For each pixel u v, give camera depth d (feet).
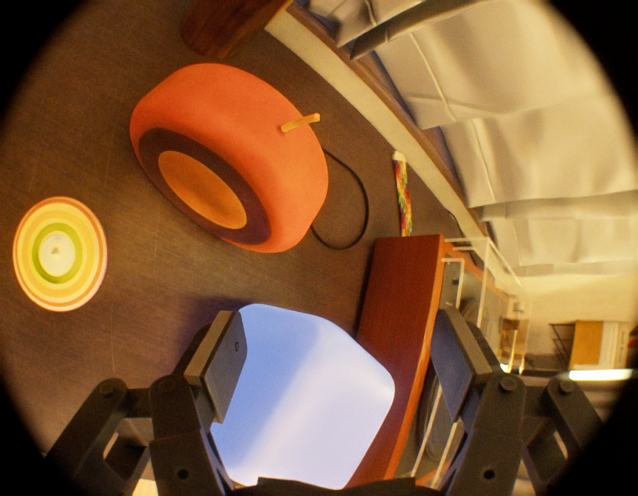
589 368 2.552
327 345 0.485
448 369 0.282
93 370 0.496
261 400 0.436
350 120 1.056
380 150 1.165
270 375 0.462
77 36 0.432
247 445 0.392
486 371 0.222
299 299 0.881
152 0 0.552
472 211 1.732
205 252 0.701
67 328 0.468
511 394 0.187
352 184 1.045
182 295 0.658
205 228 0.655
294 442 0.417
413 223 1.301
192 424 0.186
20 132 0.379
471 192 1.459
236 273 0.753
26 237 0.267
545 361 6.091
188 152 0.406
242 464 0.377
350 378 0.501
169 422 0.184
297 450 0.419
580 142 0.898
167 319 0.629
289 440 0.413
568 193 1.054
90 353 0.498
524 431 0.180
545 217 1.344
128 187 0.576
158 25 0.581
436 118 1.137
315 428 0.445
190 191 0.522
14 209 0.388
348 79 1.174
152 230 0.615
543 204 1.343
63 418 0.419
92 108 0.501
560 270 1.867
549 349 5.612
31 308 0.411
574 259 1.512
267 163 0.373
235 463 0.379
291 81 0.881
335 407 0.475
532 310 3.262
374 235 1.114
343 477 0.488
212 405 0.255
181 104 0.337
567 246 1.513
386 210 1.169
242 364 0.350
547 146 1.035
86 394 0.474
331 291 0.964
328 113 0.983
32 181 0.417
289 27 0.972
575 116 0.857
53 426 0.395
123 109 0.554
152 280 0.612
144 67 0.575
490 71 0.839
